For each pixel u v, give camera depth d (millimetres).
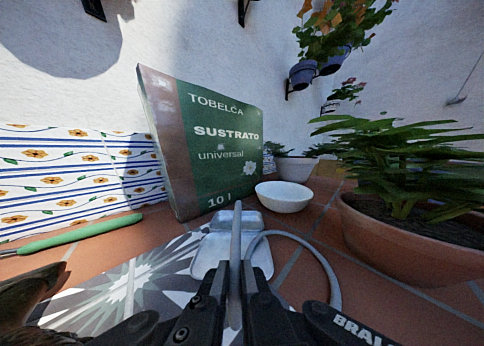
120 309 99
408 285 114
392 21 835
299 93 722
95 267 137
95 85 207
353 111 1088
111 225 194
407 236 92
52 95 182
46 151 182
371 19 567
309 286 115
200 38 301
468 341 81
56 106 186
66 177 199
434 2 717
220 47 340
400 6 799
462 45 689
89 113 209
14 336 59
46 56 173
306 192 249
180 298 106
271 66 502
